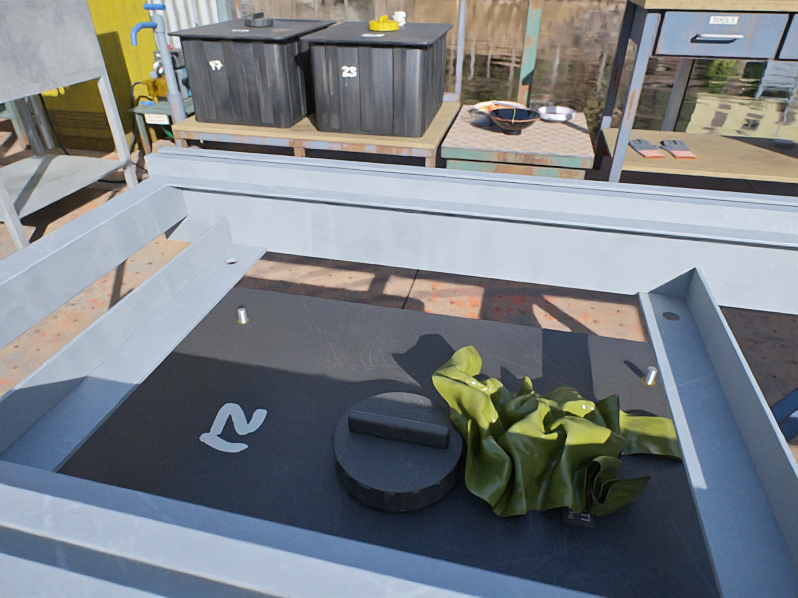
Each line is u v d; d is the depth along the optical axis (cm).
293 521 51.3
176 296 66.2
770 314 172.6
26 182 227.5
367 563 26.9
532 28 263.9
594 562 47.9
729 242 61.5
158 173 74.9
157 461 57.4
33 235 220.6
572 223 61.8
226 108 250.3
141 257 204.5
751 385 46.4
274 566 24.2
